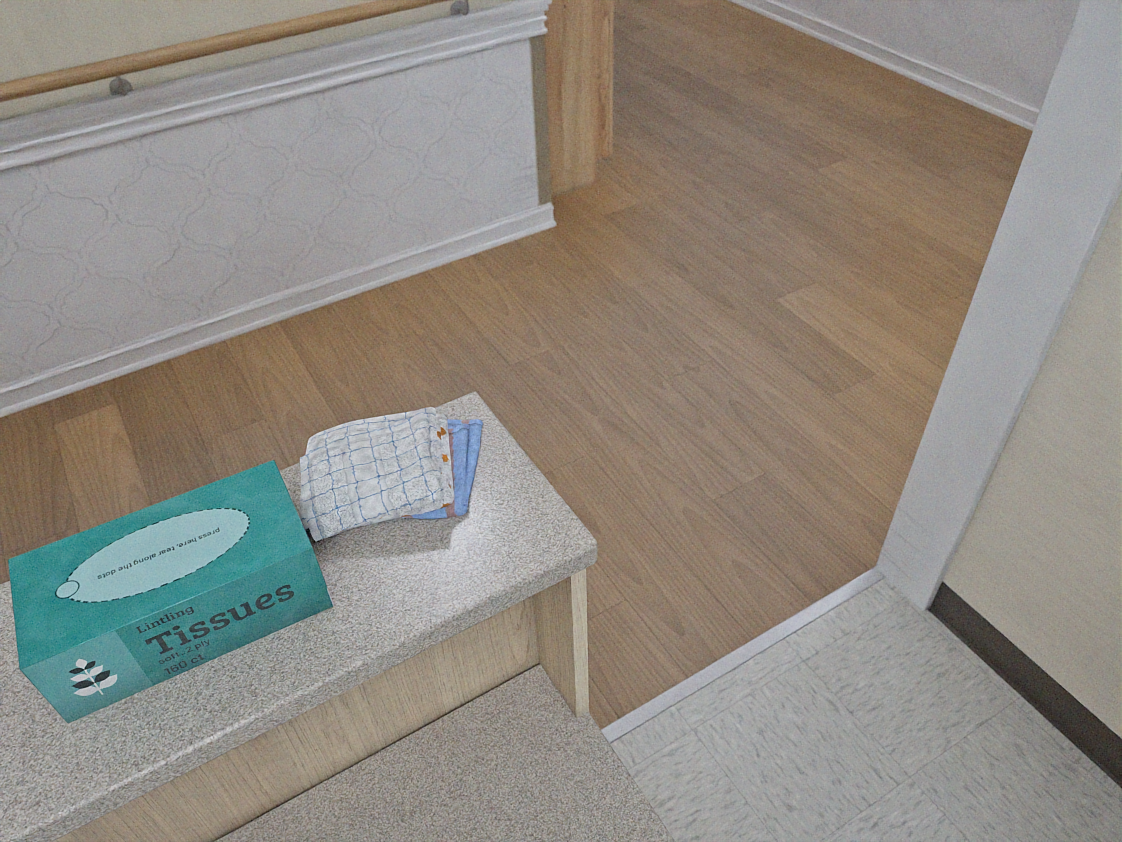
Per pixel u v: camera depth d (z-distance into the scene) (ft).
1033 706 5.956
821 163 11.595
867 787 5.599
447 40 8.593
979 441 5.412
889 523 7.152
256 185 8.480
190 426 8.284
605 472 7.672
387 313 9.488
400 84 8.634
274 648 2.449
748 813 5.506
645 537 7.132
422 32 8.356
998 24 11.956
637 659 6.323
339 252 9.391
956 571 6.159
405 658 2.500
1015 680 6.043
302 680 2.373
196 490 2.517
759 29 15.139
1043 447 5.107
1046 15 11.347
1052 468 5.108
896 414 8.078
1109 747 5.532
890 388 8.340
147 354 8.910
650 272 9.886
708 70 13.937
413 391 8.541
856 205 10.790
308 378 8.738
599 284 9.749
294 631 2.487
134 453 8.044
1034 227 4.532
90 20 6.985
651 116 12.796
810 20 14.778
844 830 5.411
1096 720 5.541
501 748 3.342
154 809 2.850
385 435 2.877
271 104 8.099
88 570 2.320
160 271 8.489
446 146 9.307
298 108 8.251
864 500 7.339
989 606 6.004
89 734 2.280
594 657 6.347
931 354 8.682
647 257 10.109
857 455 7.718
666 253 10.157
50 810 2.138
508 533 2.720
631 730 5.927
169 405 8.513
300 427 8.223
